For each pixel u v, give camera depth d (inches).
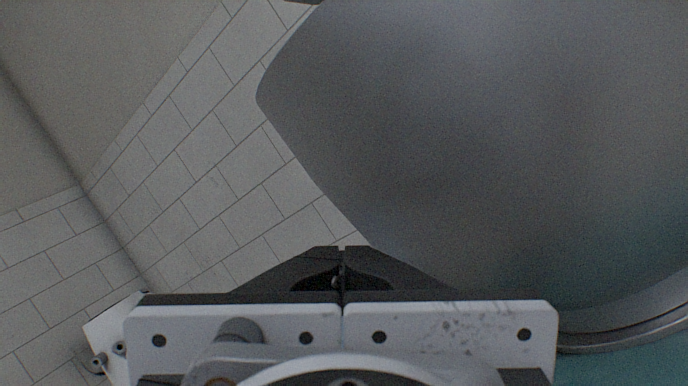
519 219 6.73
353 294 4.38
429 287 5.49
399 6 6.20
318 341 4.13
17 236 43.50
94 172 46.45
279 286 5.55
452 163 6.72
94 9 38.32
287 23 29.45
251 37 31.20
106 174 45.52
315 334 4.11
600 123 6.11
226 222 39.16
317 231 34.42
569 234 6.81
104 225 48.65
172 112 37.67
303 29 6.92
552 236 6.85
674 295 8.15
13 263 42.50
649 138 6.14
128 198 45.10
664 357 7.59
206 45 33.40
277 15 29.60
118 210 46.73
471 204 6.90
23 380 39.76
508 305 4.16
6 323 40.53
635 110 6.06
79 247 46.39
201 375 3.39
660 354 7.70
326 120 7.48
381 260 6.40
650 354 7.83
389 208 7.75
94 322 25.01
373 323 4.10
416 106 6.54
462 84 6.23
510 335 4.14
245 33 31.33
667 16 5.91
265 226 36.99
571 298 7.73
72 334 43.22
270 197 35.58
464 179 6.76
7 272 41.97
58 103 45.75
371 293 4.40
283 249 36.89
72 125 45.89
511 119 6.25
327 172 8.30
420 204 7.30
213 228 40.30
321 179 8.74
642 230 6.81
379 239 8.66
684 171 6.42
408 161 7.00
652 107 6.06
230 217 38.69
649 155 6.18
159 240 45.01
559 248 6.99
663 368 7.40
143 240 46.40
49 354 41.57
